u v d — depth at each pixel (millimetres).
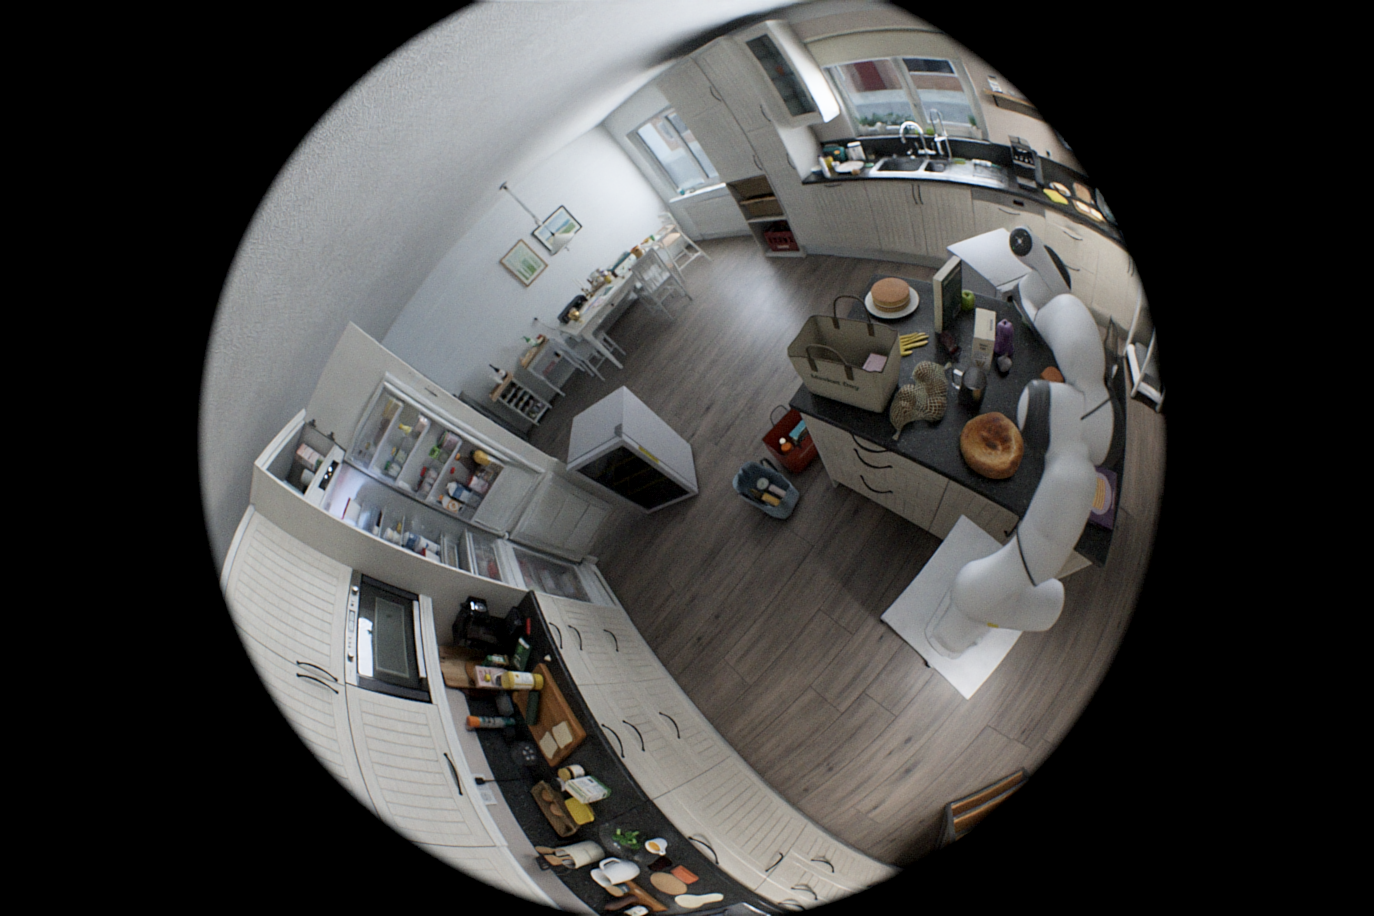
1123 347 695
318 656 428
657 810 646
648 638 1986
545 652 1246
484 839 293
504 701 1162
